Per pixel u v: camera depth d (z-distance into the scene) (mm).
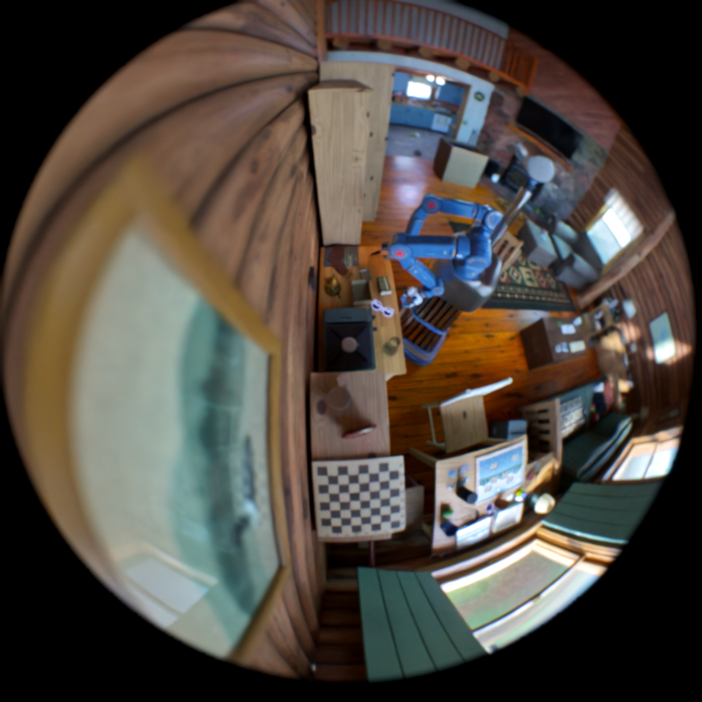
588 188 1493
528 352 1933
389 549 1029
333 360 1080
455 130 2738
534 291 2336
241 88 175
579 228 2136
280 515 301
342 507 668
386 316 1279
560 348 1480
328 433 792
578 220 2115
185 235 137
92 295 55
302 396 769
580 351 1549
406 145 3877
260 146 328
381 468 729
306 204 929
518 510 828
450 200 838
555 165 1829
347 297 1322
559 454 1029
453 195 3037
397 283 2304
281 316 553
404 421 1800
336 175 955
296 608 232
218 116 150
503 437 1459
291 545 411
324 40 758
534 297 2298
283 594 239
